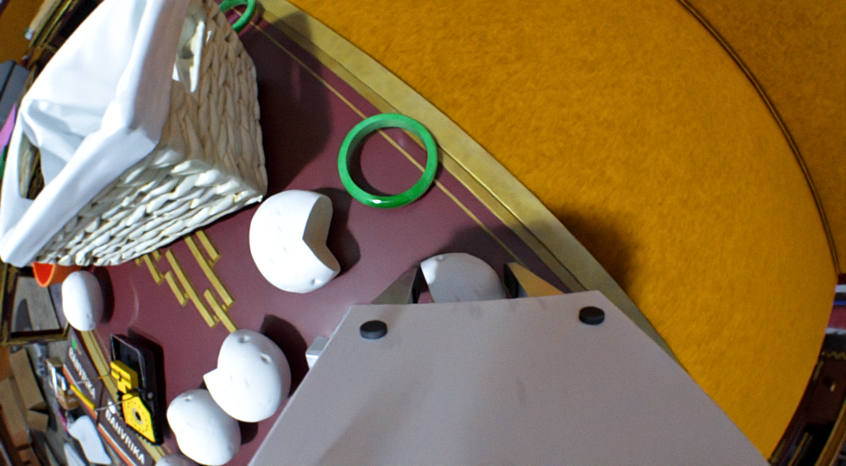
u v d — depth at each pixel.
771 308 0.324
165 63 0.092
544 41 0.403
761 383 0.303
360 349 0.058
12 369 0.593
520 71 0.396
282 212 0.169
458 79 0.397
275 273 0.167
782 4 0.178
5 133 0.290
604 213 0.366
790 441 0.297
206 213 0.186
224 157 0.158
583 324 0.058
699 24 0.416
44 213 0.073
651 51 0.400
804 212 0.345
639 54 0.398
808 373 0.281
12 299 0.359
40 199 0.069
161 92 0.092
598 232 0.364
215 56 0.155
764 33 0.270
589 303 0.067
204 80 0.140
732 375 0.315
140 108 0.079
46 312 0.815
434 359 0.053
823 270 0.317
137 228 0.162
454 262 0.168
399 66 0.407
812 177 0.327
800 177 0.357
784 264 0.333
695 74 0.393
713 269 0.345
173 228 0.184
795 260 0.331
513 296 0.154
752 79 0.381
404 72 0.407
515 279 0.154
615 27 0.407
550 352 0.050
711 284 0.342
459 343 0.058
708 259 0.347
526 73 0.395
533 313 0.066
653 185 0.367
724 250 0.347
